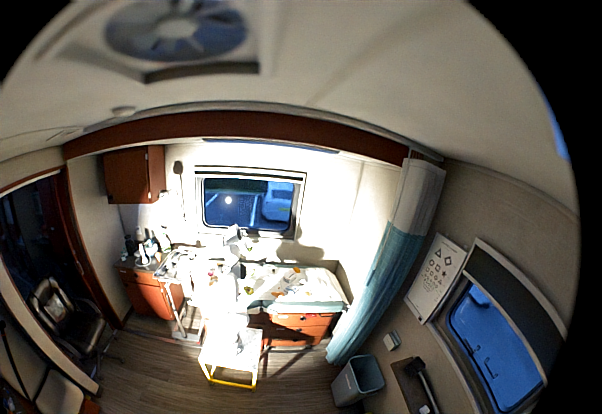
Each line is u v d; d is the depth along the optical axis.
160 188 1.526
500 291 0.355
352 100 0.455
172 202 1.722
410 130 0.553
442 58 0.093
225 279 1.142
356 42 0.160
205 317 1.584
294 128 0.869
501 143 0.175
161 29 0.141
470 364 0.407
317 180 1.676
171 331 1.888
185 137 0.864
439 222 0.822
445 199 0.764
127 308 1.885
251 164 1.592
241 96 0.574
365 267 1.533
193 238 1.925
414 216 0.833
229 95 0.560
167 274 1.479
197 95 0.533
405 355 0.932
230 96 0.573
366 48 0.166
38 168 0.540
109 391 0.980
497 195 0.394
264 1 0.091
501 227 0.385
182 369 1.495
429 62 0.123
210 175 1.584
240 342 1.258
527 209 0.218
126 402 0.967
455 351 0.544
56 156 0.698
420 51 0.110
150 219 1.793
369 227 1.510
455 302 0.646
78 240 1.098
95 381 0.989
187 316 2.142
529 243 0.215
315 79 0.360
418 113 0.355
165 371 1.422
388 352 1.121
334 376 1.580
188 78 0.345
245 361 1.168
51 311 0.830
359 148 0.915
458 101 0.175
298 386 1.487
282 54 0.252
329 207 1.808
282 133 0.881
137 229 1.801
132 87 0.328
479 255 0.510
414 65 0.154
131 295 1.732
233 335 1.146
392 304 1.212
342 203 1.789
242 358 1.188
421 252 0.975
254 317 1.587
